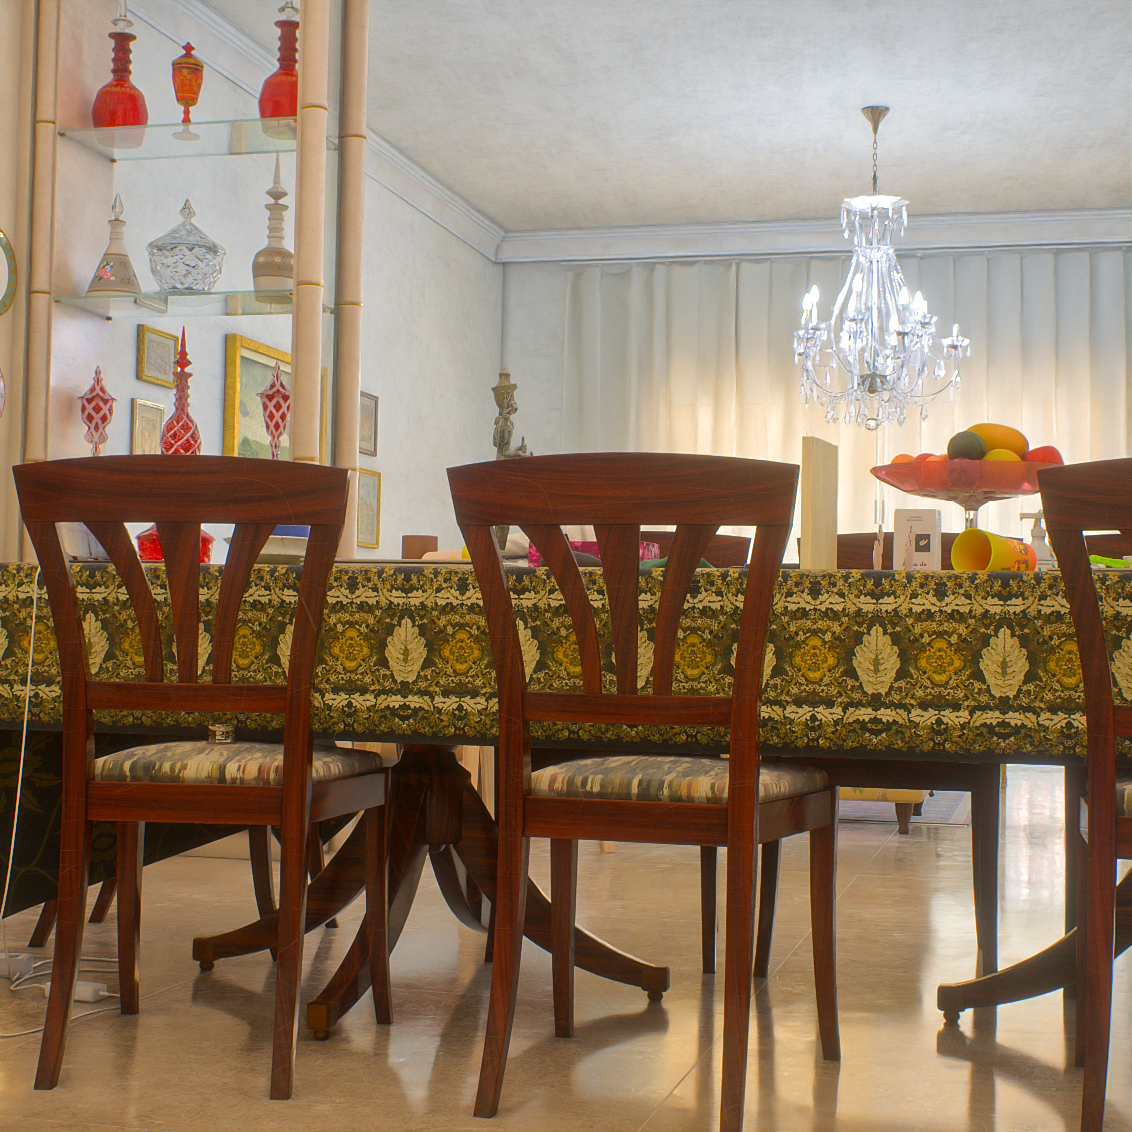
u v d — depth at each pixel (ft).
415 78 25.831
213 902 14.902
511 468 8.450
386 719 9.581
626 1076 9.229
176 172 22.852
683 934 13.726
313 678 8.990
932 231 33.625
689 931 13.873
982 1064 9.636
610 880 16.724
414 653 9.562
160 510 8.786
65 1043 8.895
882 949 13.215
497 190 32.227
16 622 10.133
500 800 8.689
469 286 34.316
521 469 8.430
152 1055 9.490
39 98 18.574
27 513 8.940
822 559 11.082
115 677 9.972
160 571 9.951
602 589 9.323
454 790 11.405
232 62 24.212
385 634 9.606
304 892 8.954
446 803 11.369
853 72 25.187
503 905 8.635
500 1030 8.510
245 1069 9.225
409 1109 8.507
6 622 10.146
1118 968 12.603
